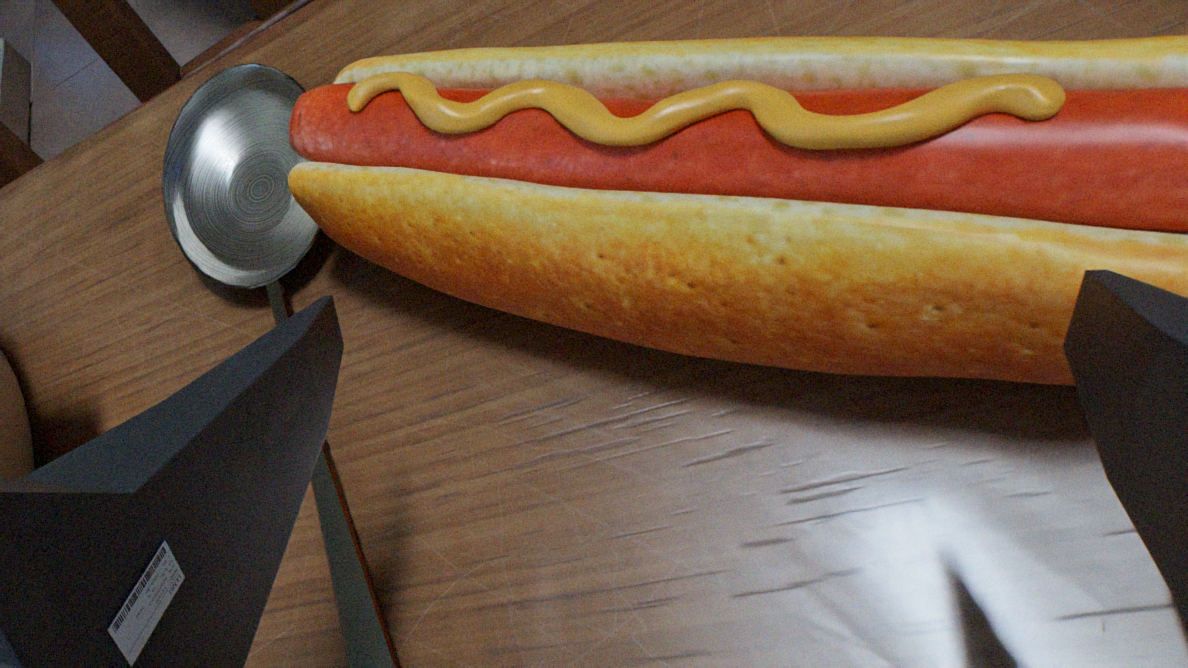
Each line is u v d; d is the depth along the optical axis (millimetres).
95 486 90
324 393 122
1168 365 70
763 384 149
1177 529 71
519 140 152
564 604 154
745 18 179
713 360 156
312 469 120
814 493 138
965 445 129
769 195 125
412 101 162
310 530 193
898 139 110
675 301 135
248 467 105
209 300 244
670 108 131
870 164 114
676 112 130
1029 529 121
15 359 290
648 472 155
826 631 130
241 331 231
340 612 174
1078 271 99
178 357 242
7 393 253
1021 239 102
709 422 152
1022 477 124
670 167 134
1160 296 75
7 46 1853
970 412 131
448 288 173
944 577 125
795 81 129
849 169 116
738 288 127
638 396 161
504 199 150
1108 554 116
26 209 326
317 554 189
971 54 114
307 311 122
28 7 2051
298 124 187
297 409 115
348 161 181
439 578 170
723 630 138
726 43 137
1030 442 125
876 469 135
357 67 187
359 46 249
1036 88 102
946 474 129
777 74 130
